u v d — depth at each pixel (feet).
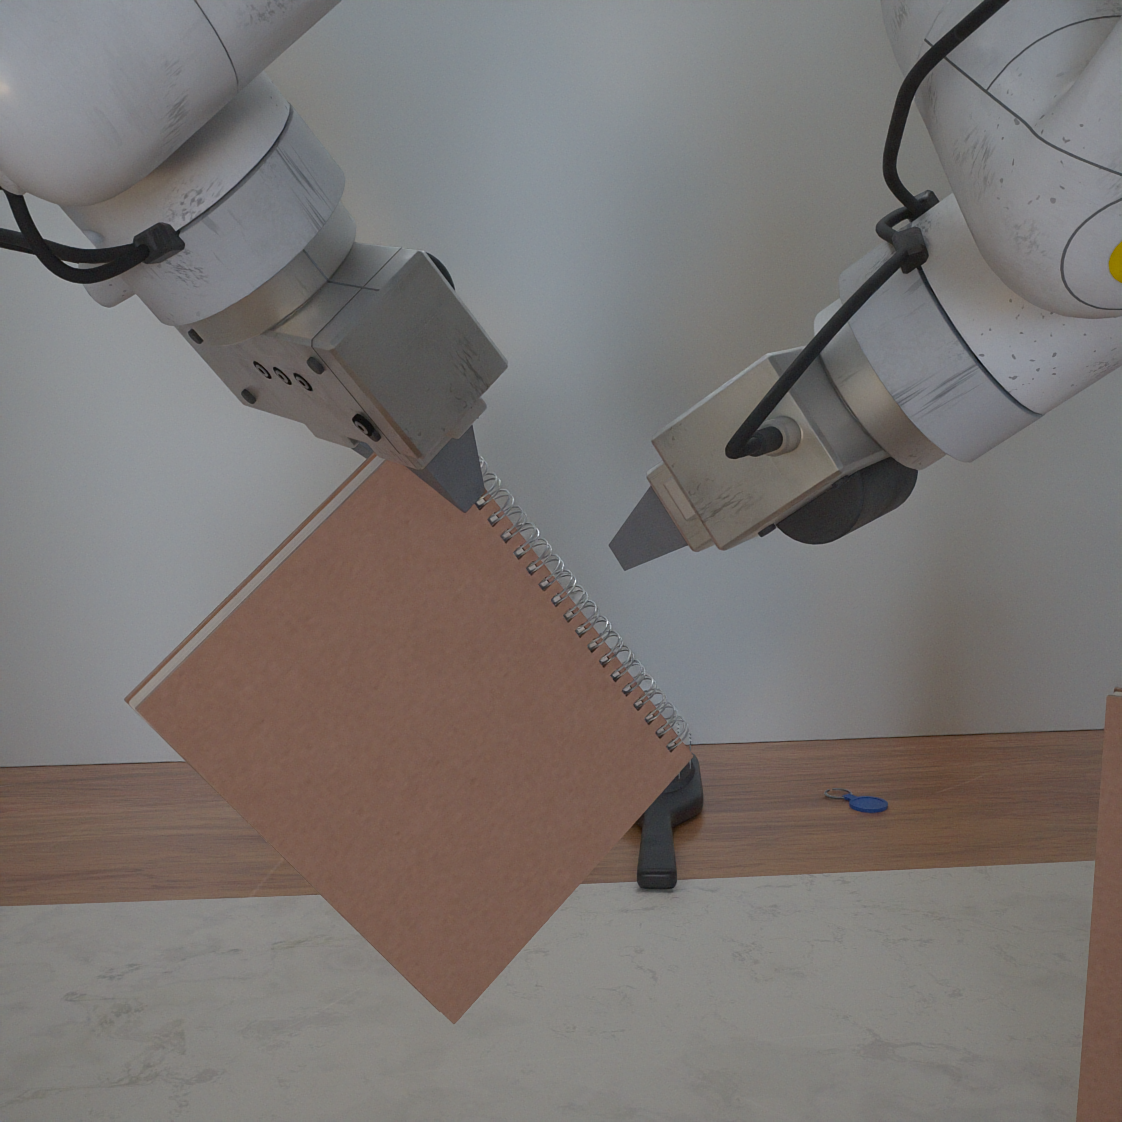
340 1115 2.305
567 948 2.817
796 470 1.734
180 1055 2.465
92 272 1.628
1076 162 1.338
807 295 3.681
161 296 1.745
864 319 1.780
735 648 3.824
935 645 3.871
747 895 3.027
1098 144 1.323
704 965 2.753
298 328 1.738
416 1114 2.308
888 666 3.869
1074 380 1.754
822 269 3.673
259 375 1.926
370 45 3.487
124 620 3.674
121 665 3.693
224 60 1.412
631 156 3.585
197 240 1.687
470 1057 2.461
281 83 3.484
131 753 3.734
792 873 3.133
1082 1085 2.184
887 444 1.823
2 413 3.561
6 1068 2.424
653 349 3.671
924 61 1.488
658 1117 2.299
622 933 2.874
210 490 3.637
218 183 1.669
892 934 2.864
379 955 2.792
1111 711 2.081
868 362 1.796
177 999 2.637
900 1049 2.478
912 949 2.807
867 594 3.830
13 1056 2.459
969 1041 2.500
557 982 2.696
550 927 2.898
